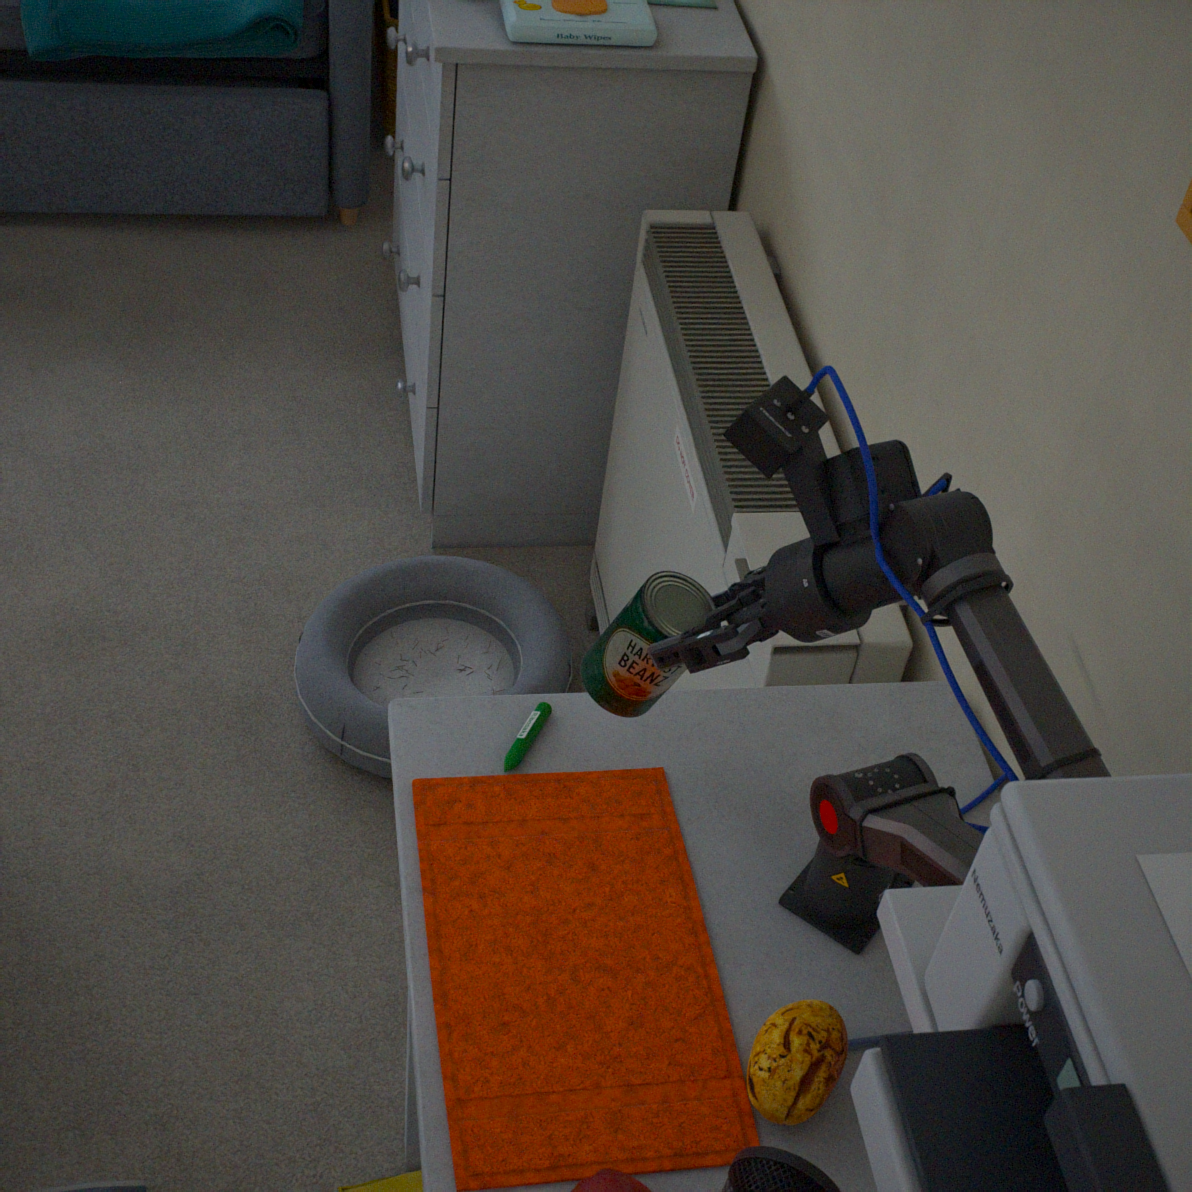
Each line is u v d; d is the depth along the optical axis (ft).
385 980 7.032
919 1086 2.452
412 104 8.661
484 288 7.828
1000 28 4.865
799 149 6.782
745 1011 4.262
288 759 7.817
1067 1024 2.269
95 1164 6.339
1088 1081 2.210
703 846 4.622
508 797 4.657
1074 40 4.413
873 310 5.972
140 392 9.608
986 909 2.511
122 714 7.908
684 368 6.552
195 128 10.247
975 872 2.549
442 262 7.703
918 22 5.487
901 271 5.691
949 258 5.278
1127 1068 2.121
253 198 10.633
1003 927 2.455
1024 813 2.403
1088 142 4.350
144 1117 6.492
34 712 7.862
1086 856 2.356
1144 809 2.429
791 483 3.959
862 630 5.484
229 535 8.845
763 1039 4.037
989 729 5.058
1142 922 2.284
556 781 4.715
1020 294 4.774
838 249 6.333
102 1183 6.255
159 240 10.706
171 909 7.172
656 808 4.683
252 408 9.608
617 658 4.426
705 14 7.389
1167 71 3.954
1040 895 2.330
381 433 9.567
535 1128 3.961
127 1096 6.547
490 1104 3.993
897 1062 2.477
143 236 10.719
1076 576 4.474
